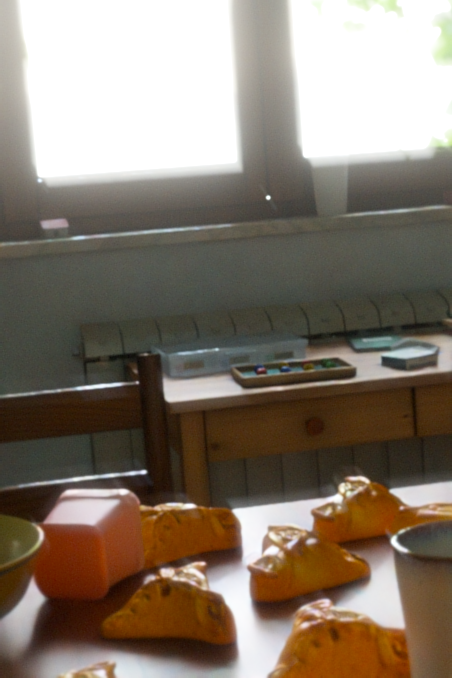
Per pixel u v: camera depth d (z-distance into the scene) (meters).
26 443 2.930
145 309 2.953
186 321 2.900
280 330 2.904
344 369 2.429
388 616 1.103
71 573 1.194
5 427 1.737
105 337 2.834
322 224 2.967
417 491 1.491
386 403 2.449
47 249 2.843
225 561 1.285
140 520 1.258
